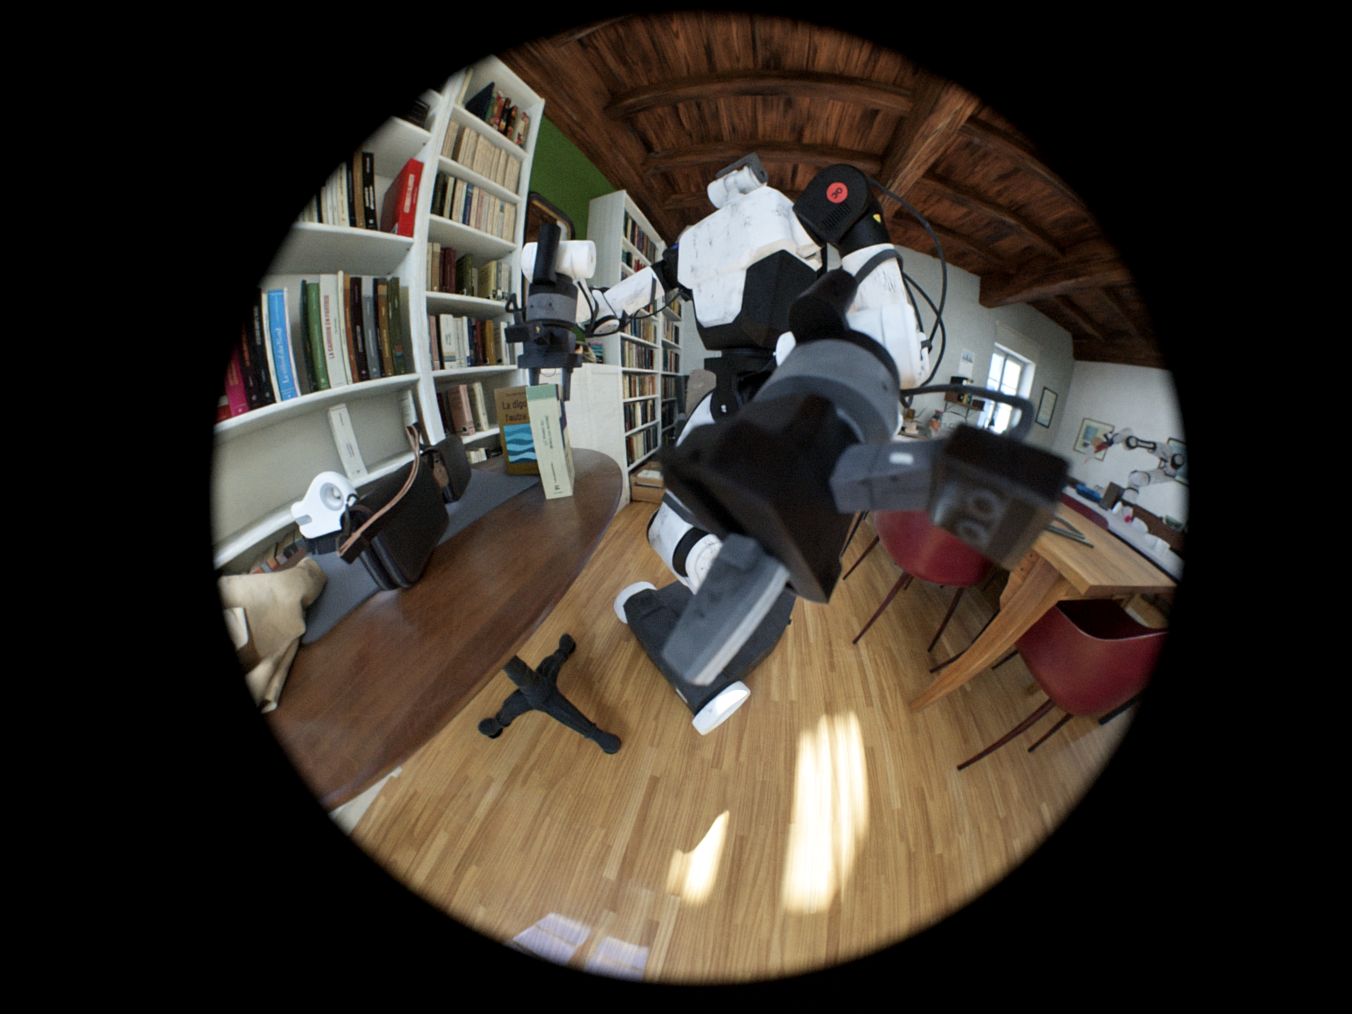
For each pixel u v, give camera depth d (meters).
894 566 1.269
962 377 1.838
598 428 1.354
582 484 0.428
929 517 0.079
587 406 1.202
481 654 0.130
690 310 2.497
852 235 0.209
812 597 0.117
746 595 0.088
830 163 0.754
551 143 0.448
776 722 0.596
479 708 0.498
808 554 0.083
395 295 0.252
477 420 0.668
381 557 0.129
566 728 0.532
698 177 1.182
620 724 0.578
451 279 0.381
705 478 0.070
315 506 0.122
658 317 1.913
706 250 0.323
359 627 0.098
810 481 0.075
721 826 0.321
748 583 0.091
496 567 0.219
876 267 0.222
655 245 1.509
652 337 1.911
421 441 0.463
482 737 0.418
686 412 2.529
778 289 0.319
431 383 0.435
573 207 0.841
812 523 0.081
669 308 2.134
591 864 0.197
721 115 0.535
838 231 0.209
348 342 0.190
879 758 0.422
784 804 0.362
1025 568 0.303
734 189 0.271
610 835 0.277
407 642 0.113
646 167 0.971
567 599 1.030
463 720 0.439
